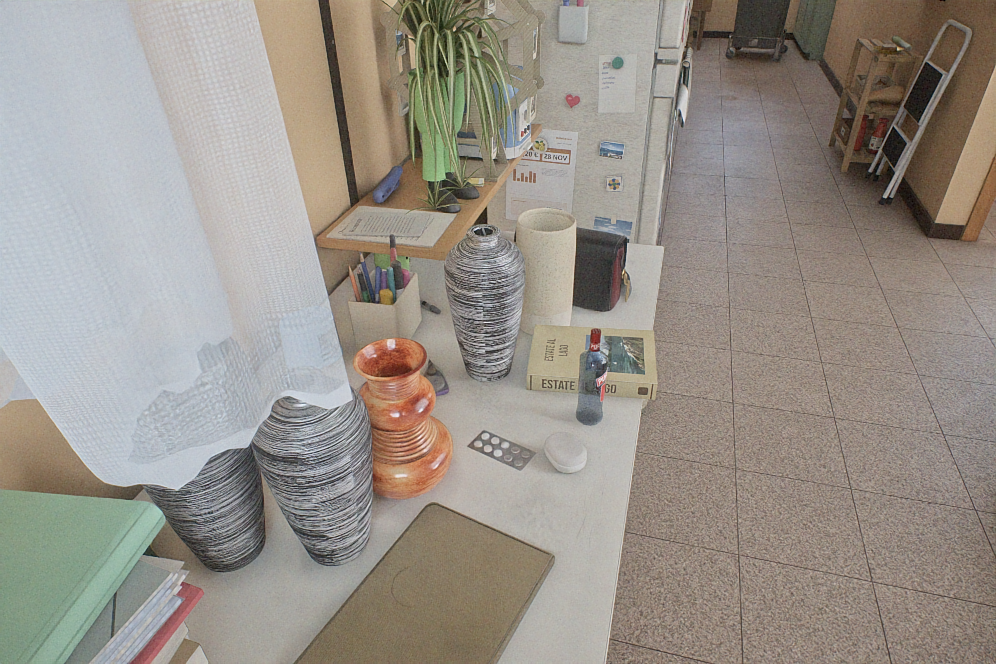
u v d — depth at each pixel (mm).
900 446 1955
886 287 2743
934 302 2635
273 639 682
